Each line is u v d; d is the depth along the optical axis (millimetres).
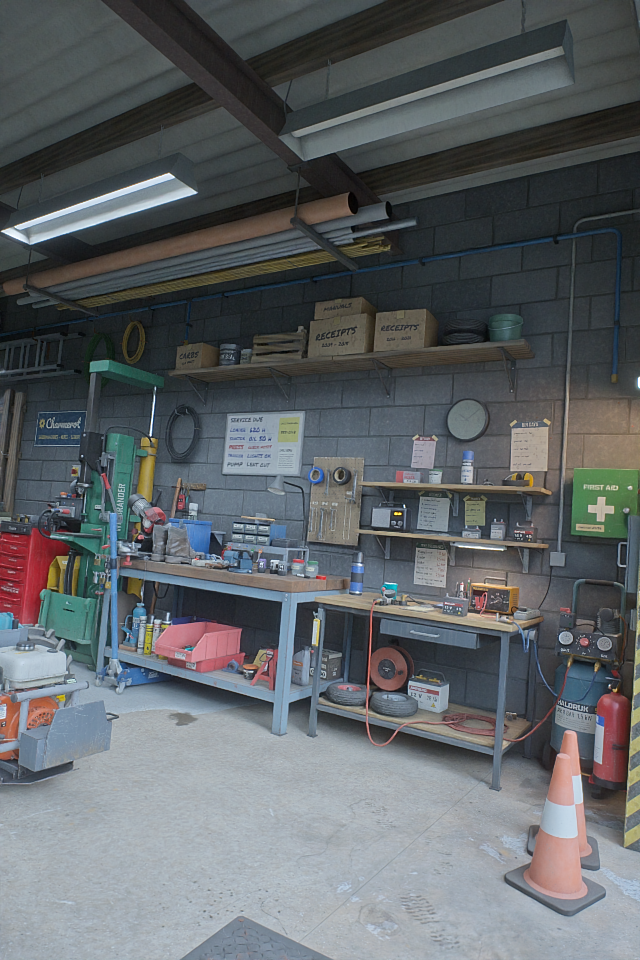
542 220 3781
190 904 1900
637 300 3449
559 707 3112
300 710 4052
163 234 4885
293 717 3890
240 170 4124
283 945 1742
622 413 3436
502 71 2355
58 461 6105
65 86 3350
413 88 2442
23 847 2134
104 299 4810
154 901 1899
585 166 3672
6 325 6854
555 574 3540
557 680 3156
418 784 2986
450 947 1791
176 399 5307
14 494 6422
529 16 2658
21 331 6582
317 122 2670
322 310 4233
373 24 2650
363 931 1837
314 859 2227
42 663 2631
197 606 4947
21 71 3239
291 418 4629
